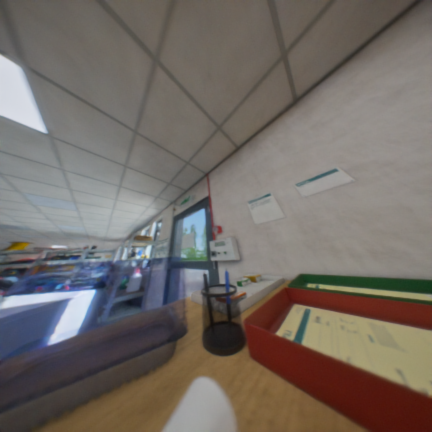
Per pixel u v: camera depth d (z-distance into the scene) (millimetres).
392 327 191
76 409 114
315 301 283
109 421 103
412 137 443
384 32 637
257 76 778
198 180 1791
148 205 2503
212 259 912
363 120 571
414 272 352
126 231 4517
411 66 512
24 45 617
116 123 990
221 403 86
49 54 647
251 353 156
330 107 711
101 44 627
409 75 507
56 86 763
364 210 468
